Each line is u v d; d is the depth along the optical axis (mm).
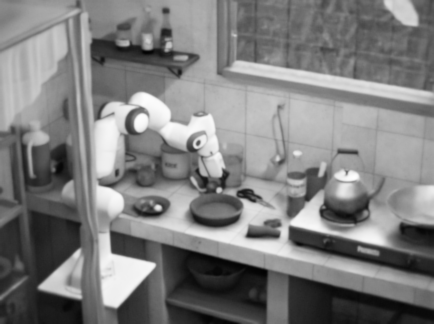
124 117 3744
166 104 4535
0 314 4440
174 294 4310
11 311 4178
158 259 4183
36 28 2691
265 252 3883
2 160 4249
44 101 4442
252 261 3926
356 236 3798
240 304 4239
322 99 4177
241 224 4081
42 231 4398
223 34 4279
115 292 3821
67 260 4036
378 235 3804
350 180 3860
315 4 5562
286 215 4150
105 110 3811
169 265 4255
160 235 4083
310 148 4291
